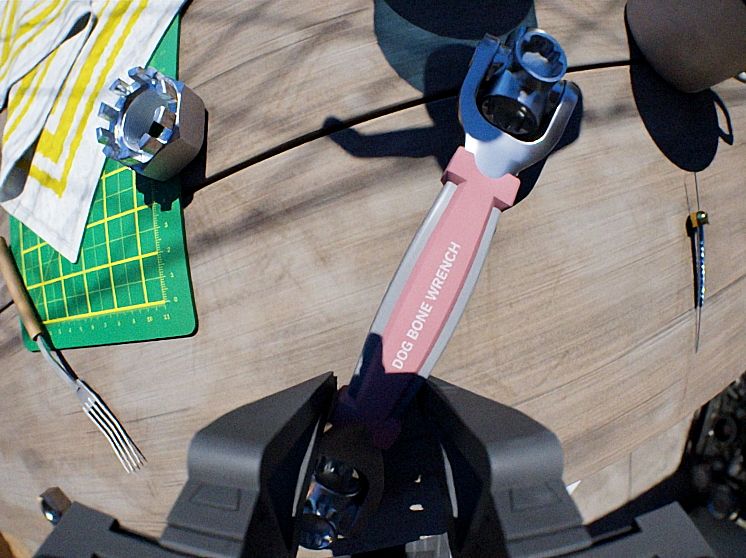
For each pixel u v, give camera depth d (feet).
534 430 0.226
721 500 2.120
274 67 0.460
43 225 0.481
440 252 0.378
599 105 0.442
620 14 0.421
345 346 0.490
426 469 0.501
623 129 0.443
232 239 0.484
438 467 0.335
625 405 0.480
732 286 0.450
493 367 0.484
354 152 0.467
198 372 0.504
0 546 3.907
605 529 3.077
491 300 0.476
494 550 0.178
